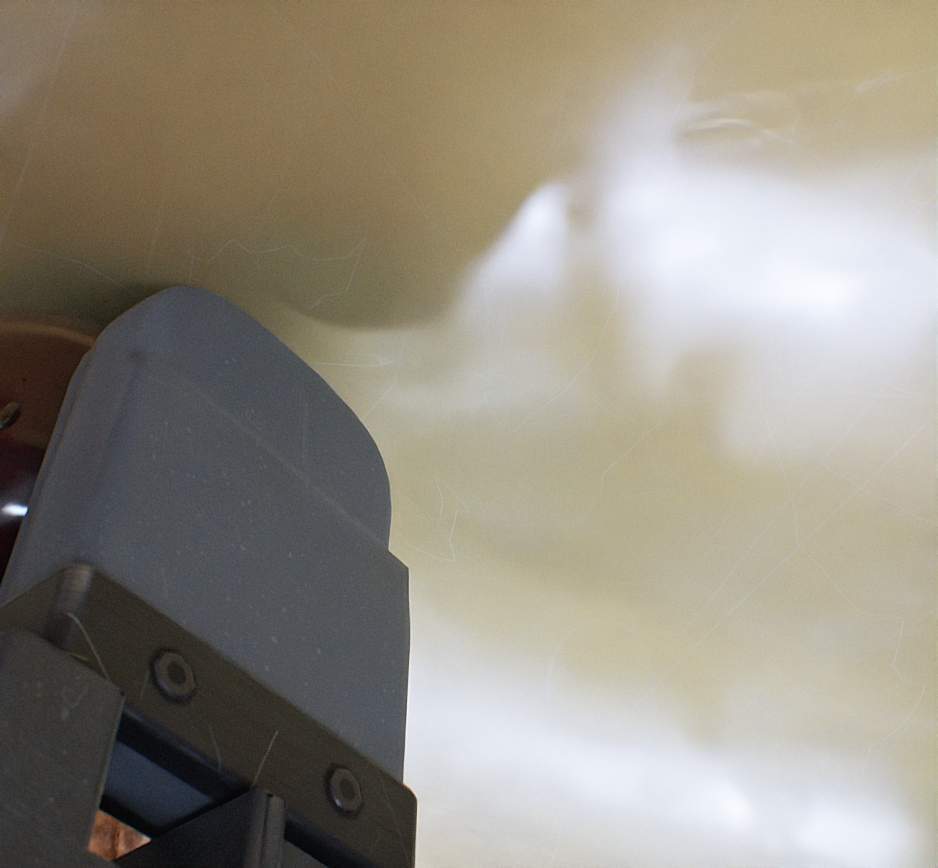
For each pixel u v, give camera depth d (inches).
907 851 8.82
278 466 5.62
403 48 5.72
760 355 6.42
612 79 5.63
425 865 10.10
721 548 7.32
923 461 6.66
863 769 8.35
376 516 6.17
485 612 8.05
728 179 5.83
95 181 6.49
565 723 8.62
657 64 5.55
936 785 8.31
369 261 6.49
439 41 5.66
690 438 6.85
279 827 4.35
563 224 6.14
